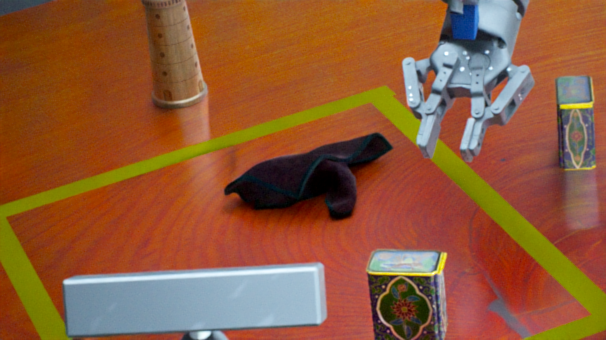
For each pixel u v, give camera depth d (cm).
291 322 83.1
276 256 180.8
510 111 171.4
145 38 231.0
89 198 195.7
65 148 206.8
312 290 82.9
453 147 196.2
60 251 186.5
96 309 84.2
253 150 201.0
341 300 172.4
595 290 168.5
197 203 192.0
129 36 232.2
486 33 172.8
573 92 187.3
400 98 207.9
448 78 172.9
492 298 169.6
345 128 203.0
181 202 192.6
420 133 171.9
